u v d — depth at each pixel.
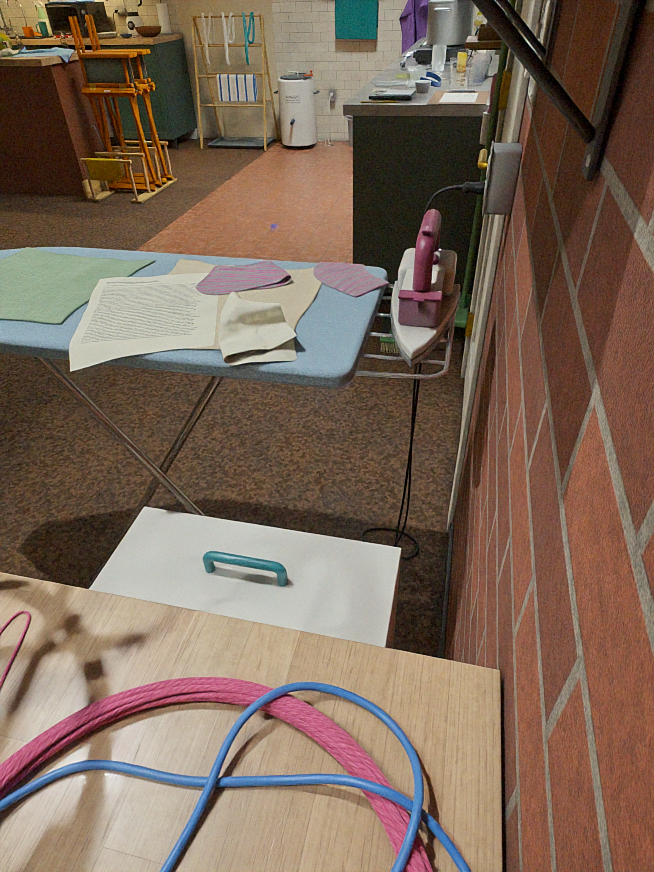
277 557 0.896
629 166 0.273
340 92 5.574
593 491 0.262
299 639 0.470
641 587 0.192
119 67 4.061
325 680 0.442
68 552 1.657
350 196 4.323
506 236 1.000
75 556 1.644
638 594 0.194
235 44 5.321
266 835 0.363
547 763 0.285
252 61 5.585
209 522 0.959
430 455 1.947
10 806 0.381
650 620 0.181
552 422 0.378
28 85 4.089
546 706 0.300
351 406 2.186
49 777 0.388
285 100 5.319
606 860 0.194
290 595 0.840
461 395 2.222
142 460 1.188
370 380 2.325
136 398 2.271
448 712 0.420
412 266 0.889
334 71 5.476
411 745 0.392
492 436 0.784
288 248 3.512
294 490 1.831
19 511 1.794
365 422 2.104
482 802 0.374
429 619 1.448
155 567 0.888
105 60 4.057
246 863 0.352
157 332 0.854
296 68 5.534
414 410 1.220
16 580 0.526
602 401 0.266
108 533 1.710
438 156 2.316
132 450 1.175
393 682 0.439
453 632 1.073
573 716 0.251
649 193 0.237
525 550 0.418
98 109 4.517
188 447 2.019
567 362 0.355
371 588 0.845
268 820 0.369
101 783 0.390
